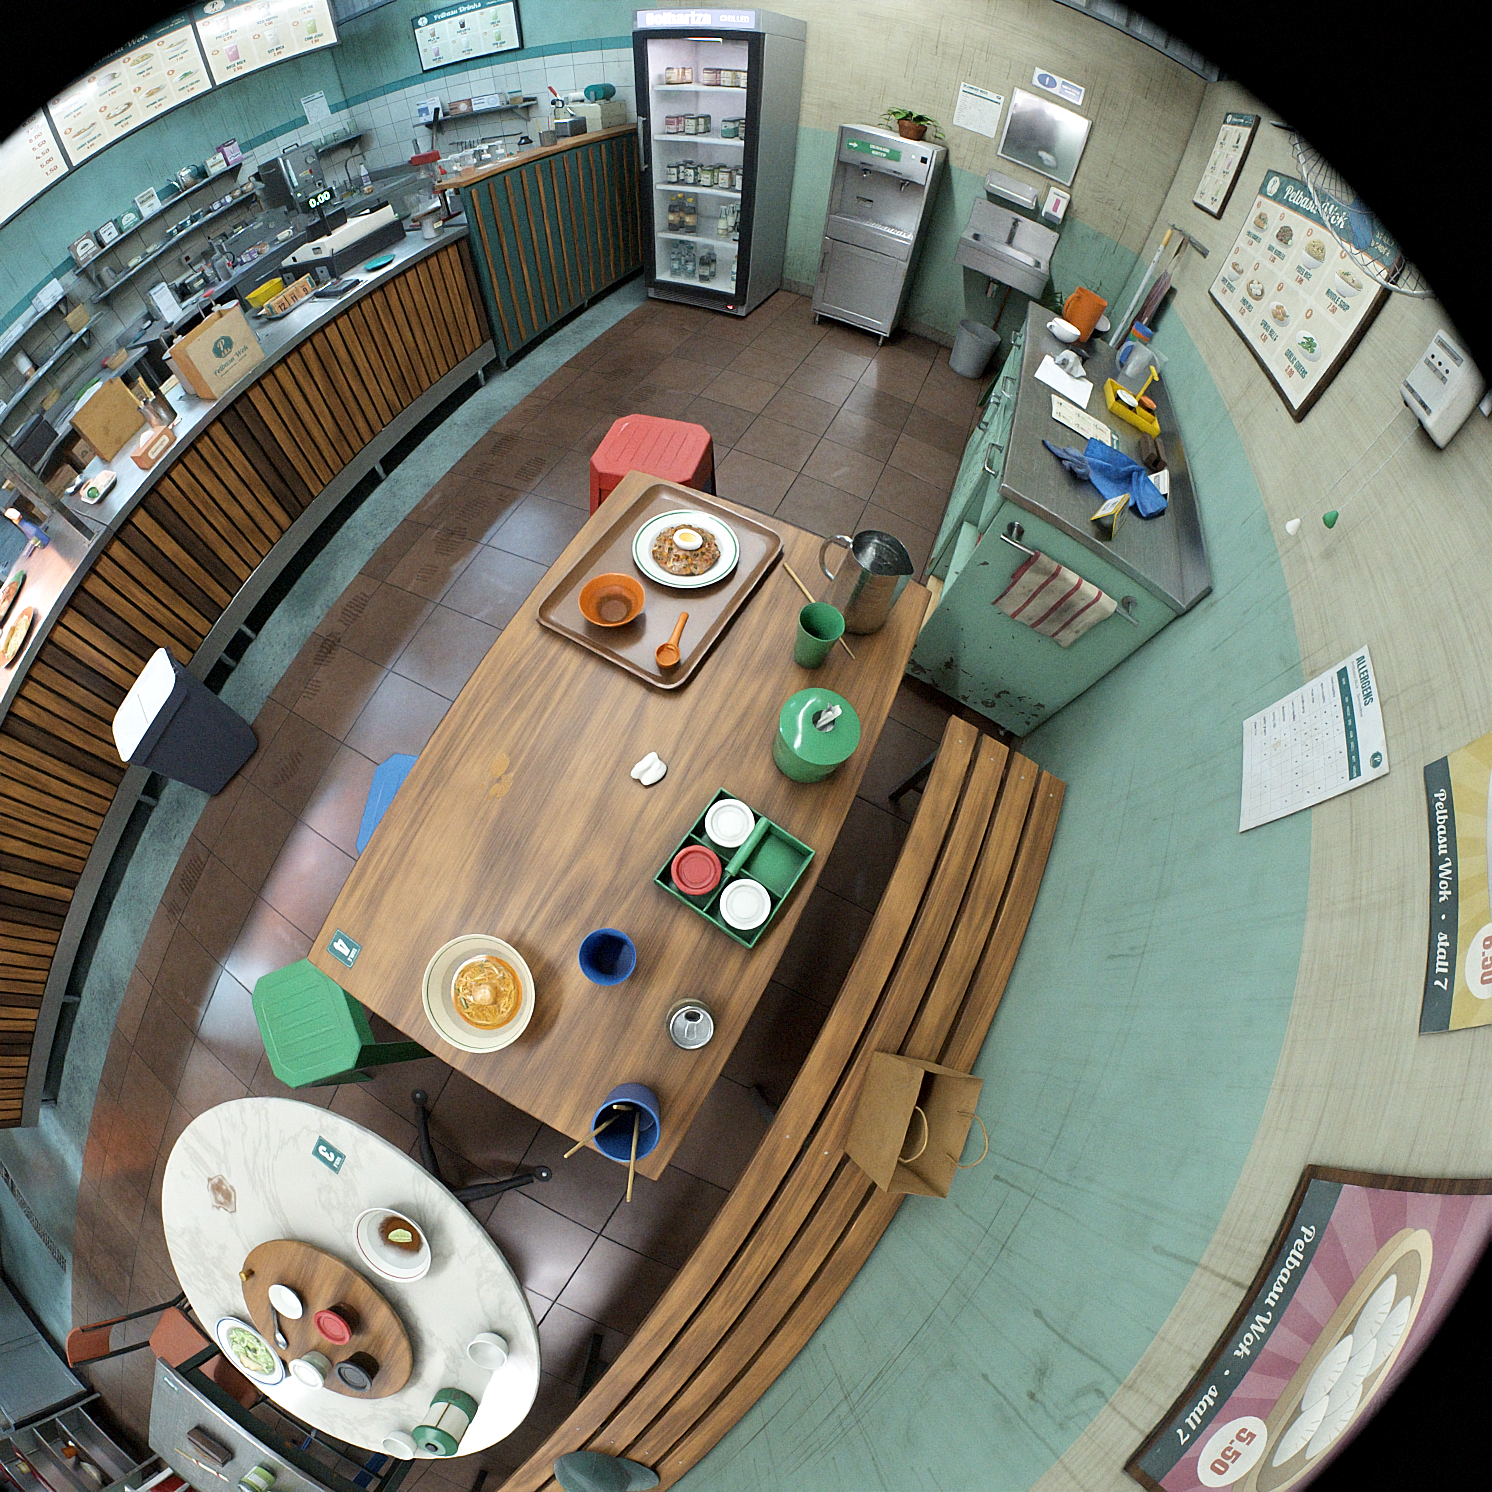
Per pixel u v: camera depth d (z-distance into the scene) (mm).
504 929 860
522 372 2283
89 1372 900
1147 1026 613
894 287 1924
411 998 834
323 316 1240
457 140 1800
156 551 1247
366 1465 947
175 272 1557
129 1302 1147
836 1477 474
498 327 1991
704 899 861
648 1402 853
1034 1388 358
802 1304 922
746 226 1778
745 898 804
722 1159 1417
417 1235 720
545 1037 816
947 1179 779
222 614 1645
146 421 1173
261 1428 603
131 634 1301
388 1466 1029
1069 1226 530
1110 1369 285
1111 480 917
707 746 927
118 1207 1294
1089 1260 451
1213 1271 260
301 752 1768
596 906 866
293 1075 1073
